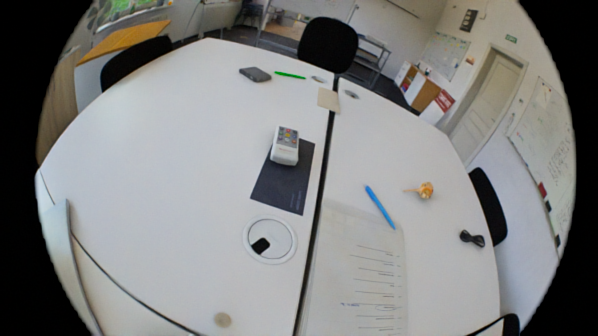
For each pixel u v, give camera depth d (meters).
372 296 0.322
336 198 0.471
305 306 0.282
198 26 2.970
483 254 0.504
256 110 0.592
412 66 3.887
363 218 0.448
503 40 1.308
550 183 0.661
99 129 0.331
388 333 0.270
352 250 0.381
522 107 1.166
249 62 0.844
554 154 0.625
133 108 0.427
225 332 0.209
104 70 0.393
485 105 2.042
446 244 0.482
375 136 0.743
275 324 0.244
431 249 0.452
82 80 0.493
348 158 0.590
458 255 0.465
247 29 4.403
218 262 0.284
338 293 0.311
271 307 0.263
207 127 0.477
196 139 0.439
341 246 0.380
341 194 0.485
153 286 0.209
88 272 0.140
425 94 3.258
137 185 0.306
